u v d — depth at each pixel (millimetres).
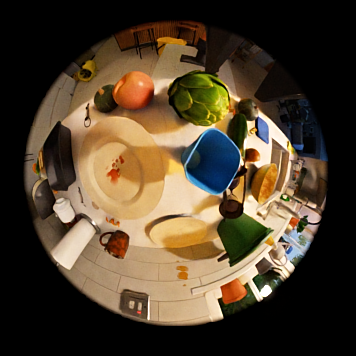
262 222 262
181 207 198
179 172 172
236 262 88
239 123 118
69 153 106
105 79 484
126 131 122
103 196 157
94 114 108
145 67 562
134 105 91
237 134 127
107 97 74
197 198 195
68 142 95
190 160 165
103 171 146
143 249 232
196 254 216
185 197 190
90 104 93
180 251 237
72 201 159
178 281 111
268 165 134
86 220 172
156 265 169
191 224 210
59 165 109
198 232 225
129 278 93
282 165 317
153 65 564
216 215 224
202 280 105
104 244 128
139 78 55
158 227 195
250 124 155
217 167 110
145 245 242
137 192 168
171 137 152
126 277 93
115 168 149
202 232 222
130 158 148
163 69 146
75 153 123
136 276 109
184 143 158
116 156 143
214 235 264
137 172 157
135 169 155
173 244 233
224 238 183
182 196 189
